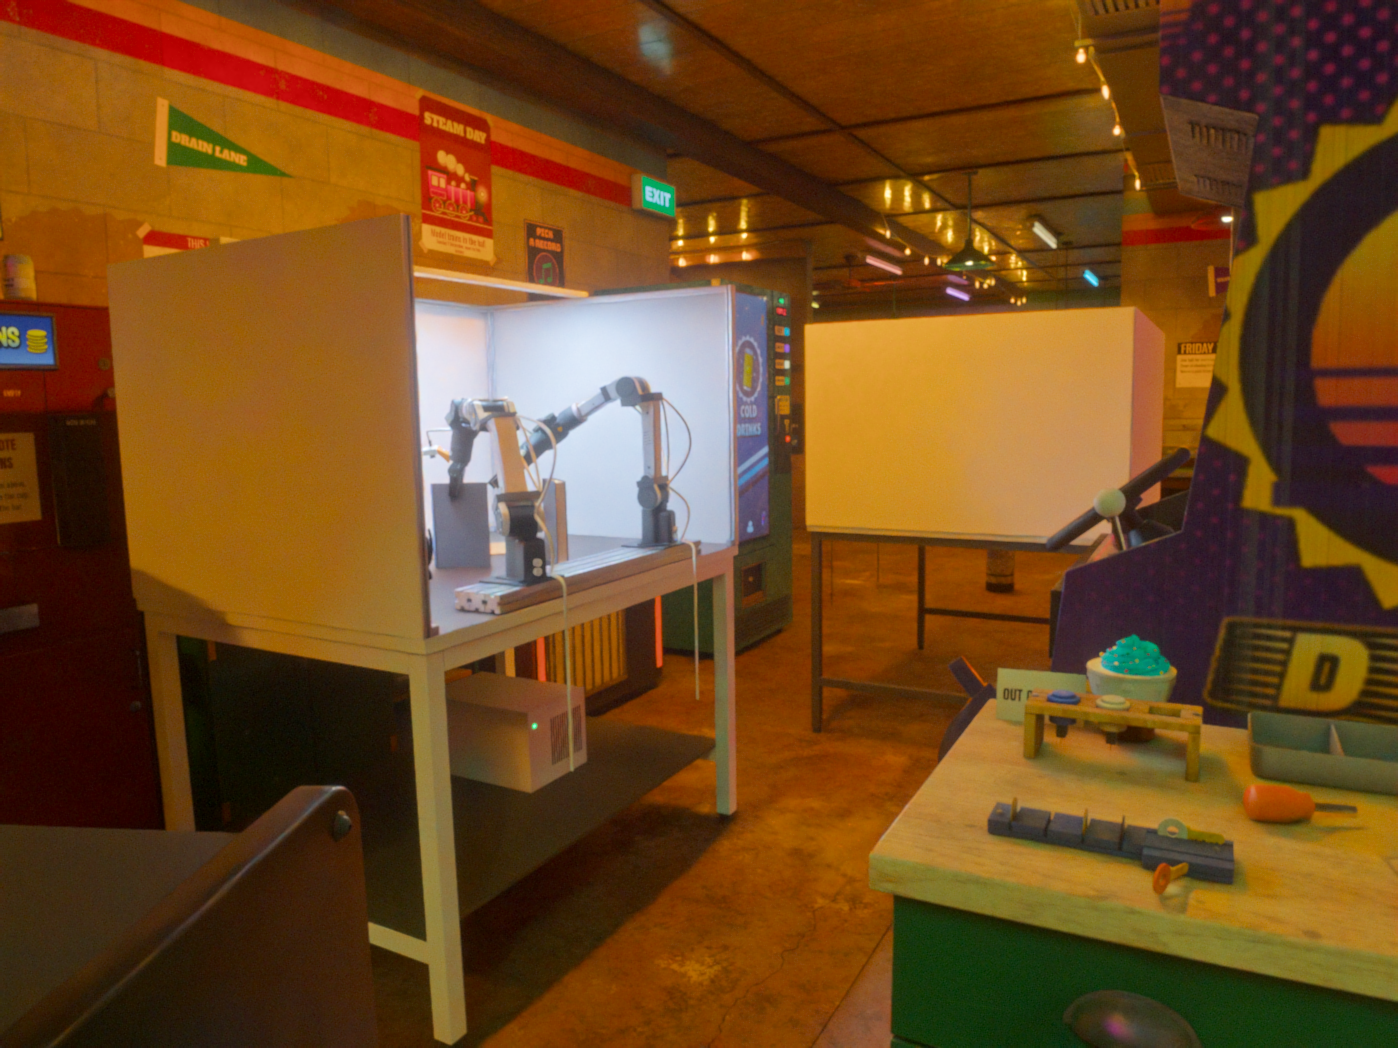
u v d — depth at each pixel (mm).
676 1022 1892
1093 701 1001
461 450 2381
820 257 10018
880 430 3303
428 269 2331
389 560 1698
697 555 2578
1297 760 909
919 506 3265
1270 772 923
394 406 1650
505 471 2029
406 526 1668
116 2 2629
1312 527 1119
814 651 3539
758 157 5674
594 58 4133
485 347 3105
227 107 2958
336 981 572
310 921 541
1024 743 1005
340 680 2816
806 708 3866
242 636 1957
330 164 3320
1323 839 797
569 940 2198
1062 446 3014
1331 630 1120
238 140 2999
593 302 2889
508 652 3187
